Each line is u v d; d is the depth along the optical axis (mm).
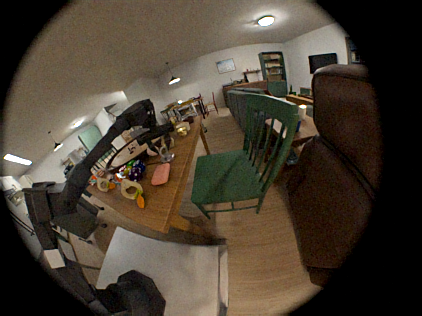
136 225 829
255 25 901
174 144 530
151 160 468
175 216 267
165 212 207
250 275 232
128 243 223
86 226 601
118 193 325
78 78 821
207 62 2916
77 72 684
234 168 578
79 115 2130
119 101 4136
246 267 294
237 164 595
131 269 133
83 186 80
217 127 2282
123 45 879
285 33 850
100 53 721
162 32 981
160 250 197
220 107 3965
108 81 1736
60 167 2134
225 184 509
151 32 879
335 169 116
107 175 527
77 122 2436
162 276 122
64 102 966
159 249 200
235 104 1543
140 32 772
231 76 3075
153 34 952
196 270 132
